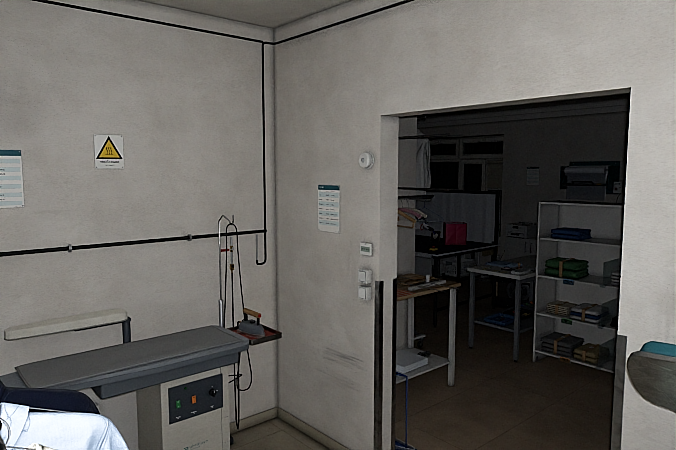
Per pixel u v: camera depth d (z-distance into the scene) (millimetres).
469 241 7215
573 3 2106
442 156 10119
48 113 2806
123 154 3076
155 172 3208
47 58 2783
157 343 2902
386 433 3186
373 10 2939
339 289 3319
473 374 4760
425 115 5017
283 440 3599
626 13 1961
